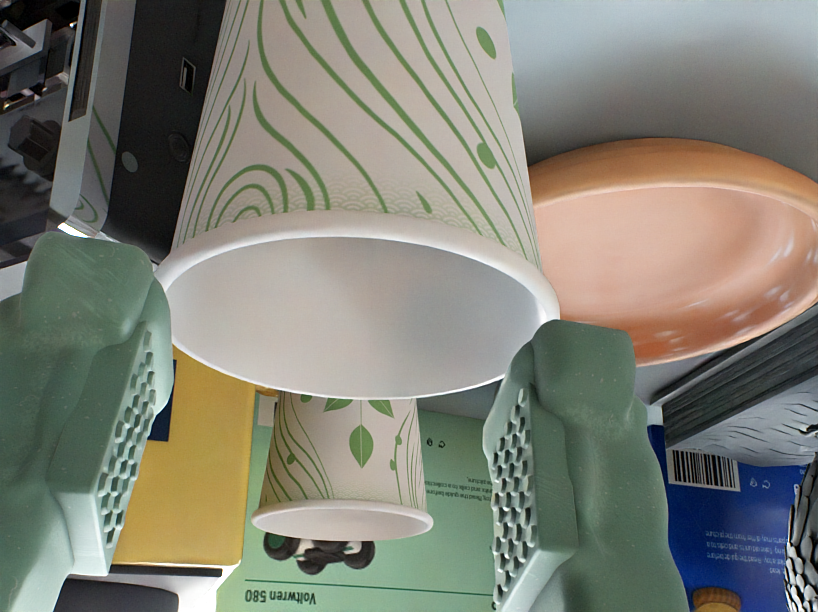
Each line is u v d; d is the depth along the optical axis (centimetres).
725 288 36.3
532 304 17.3
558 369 12.1
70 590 29.7
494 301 18.9
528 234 15.2
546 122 27.2
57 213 16.2
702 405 47.3
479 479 55.5
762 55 24.5
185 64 19.1
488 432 14.0
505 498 12.6
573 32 23.6
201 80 19.3
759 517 58.5
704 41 24.0
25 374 11.0
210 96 15.8
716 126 27.4
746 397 43.7
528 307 17.5
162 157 18.0
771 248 33.1
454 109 14.5
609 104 26.4
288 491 33.5
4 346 11.2
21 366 11.0
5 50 21.6
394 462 34.3
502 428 13.6
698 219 31.0
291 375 19.6
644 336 39.4
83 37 17.4
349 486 33.1
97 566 11.3
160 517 29.2
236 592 46.3
